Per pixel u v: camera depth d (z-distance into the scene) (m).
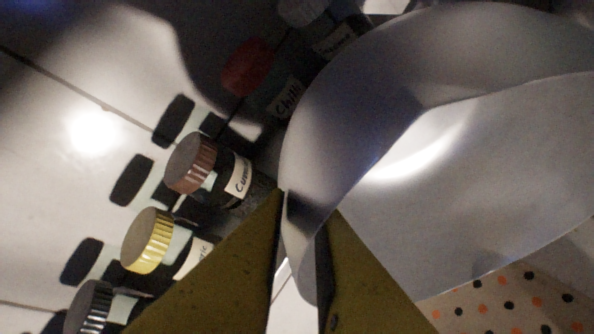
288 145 0.162
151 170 0.341
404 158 0.269
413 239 0.262
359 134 0.117
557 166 0.217
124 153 0.324
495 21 0.124
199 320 0.073
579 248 0.429
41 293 0.328
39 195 0.300
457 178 0.265
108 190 0.327
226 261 0.095
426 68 0.115
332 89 0.143
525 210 0.234
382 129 0.111
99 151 0.312
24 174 0.289
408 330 0.079
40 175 0.295
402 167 0.272
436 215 0.266
